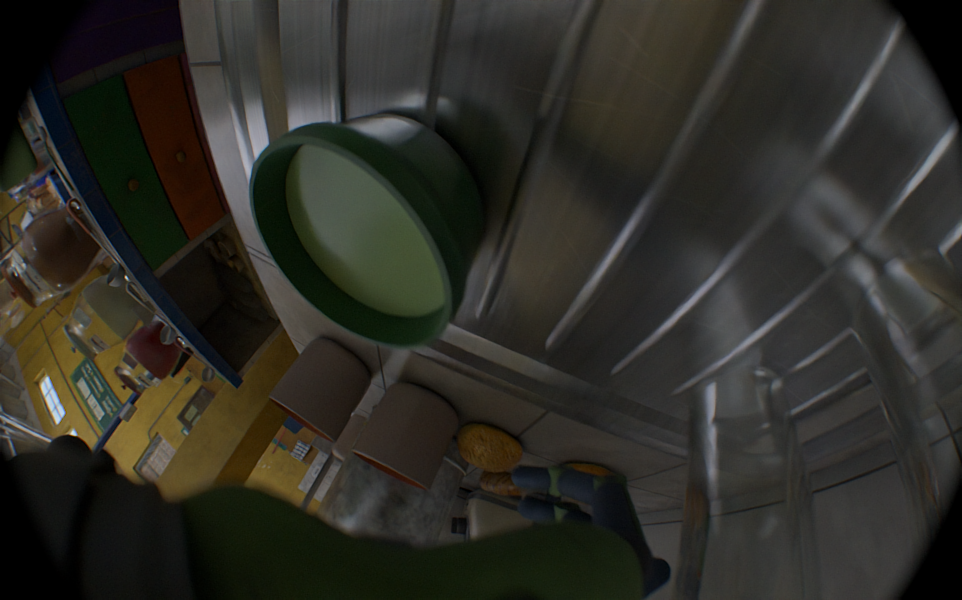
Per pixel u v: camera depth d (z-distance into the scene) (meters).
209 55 0.091
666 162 0.082
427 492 0.296
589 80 0.075
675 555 0.277
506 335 0.177
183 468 1.222
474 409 0.265
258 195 0.096
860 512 0.102
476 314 0.173
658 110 0.073
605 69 0.071
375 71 0.091
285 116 0.115
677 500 0.300
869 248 0.062
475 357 0.195
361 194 0.099
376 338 0.139
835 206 0.062
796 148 0.060
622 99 0.075
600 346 0.156
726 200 0.082
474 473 0.484
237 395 1.643
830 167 0.056
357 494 0.272
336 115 0.106
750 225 0.084
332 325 0.248
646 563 0.056
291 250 0.128
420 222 0.077
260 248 0.204
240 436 1.492
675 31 0.055
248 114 0.112
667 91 0.068
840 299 0.080
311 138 0.068
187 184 0.675
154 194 0.571
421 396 0.252
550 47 0.071
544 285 0.140
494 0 0.065
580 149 0.092
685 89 0.065
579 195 0.104
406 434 0.228
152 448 2.917
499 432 0.269
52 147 0.241
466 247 0.104
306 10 0.075
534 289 0.144
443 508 0.308
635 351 0.148
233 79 0.097
